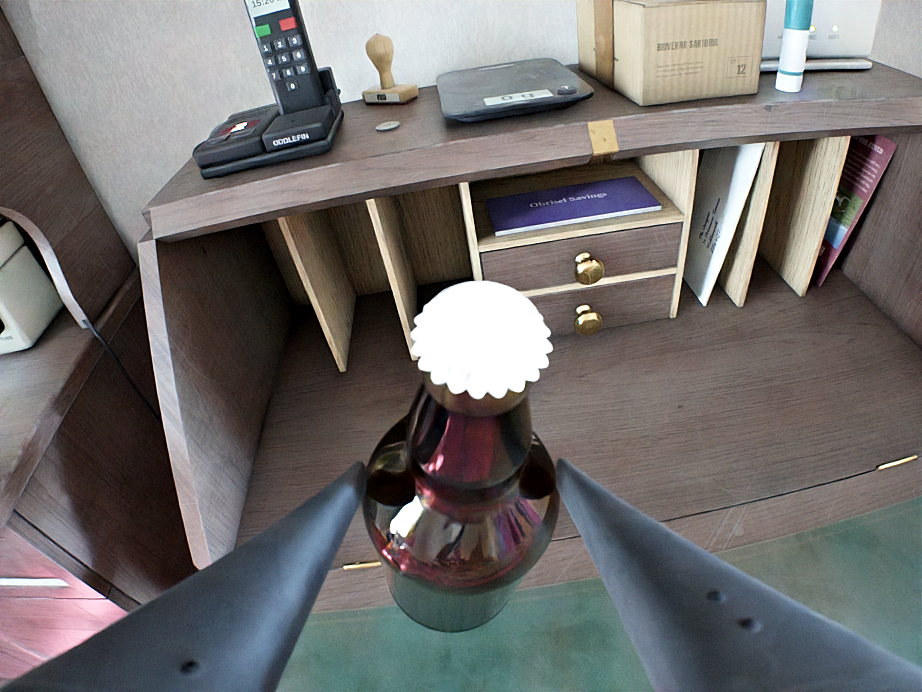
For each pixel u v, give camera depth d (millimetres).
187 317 462
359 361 652
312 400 611
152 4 515
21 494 447
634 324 623
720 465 456
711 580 90
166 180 666
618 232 535
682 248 553
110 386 622
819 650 65
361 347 673
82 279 594
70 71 549
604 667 344
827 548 373
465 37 580
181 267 463
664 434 494
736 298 616
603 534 120
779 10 441
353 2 544
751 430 478
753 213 539
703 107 408
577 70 551
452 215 690
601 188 584
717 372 542
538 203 577
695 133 396
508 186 637
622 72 439
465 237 714
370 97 547
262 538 115
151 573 628
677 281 583
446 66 602
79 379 552
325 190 412
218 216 416
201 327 485
